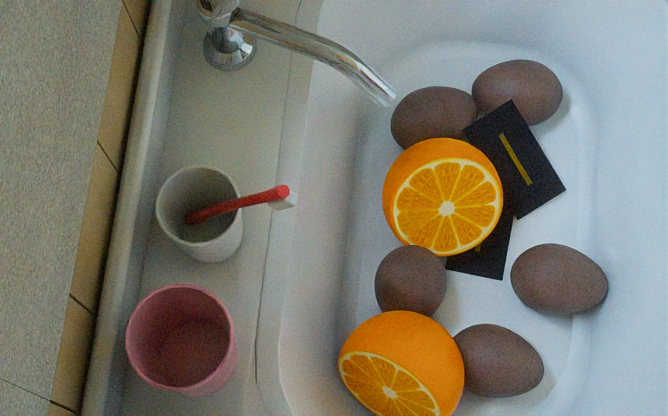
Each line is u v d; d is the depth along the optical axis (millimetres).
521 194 971
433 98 953
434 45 1024
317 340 898
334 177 938
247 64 891
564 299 903
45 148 639
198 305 786
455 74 1020
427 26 1009
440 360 842
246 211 855
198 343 821
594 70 989
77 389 756
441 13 997
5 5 555
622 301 897
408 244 928
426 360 837
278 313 830
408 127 953
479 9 990
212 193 833
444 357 846
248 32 822
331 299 931
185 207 838
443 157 895
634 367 861
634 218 903
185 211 842
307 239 879
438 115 948
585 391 917
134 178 802
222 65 885
